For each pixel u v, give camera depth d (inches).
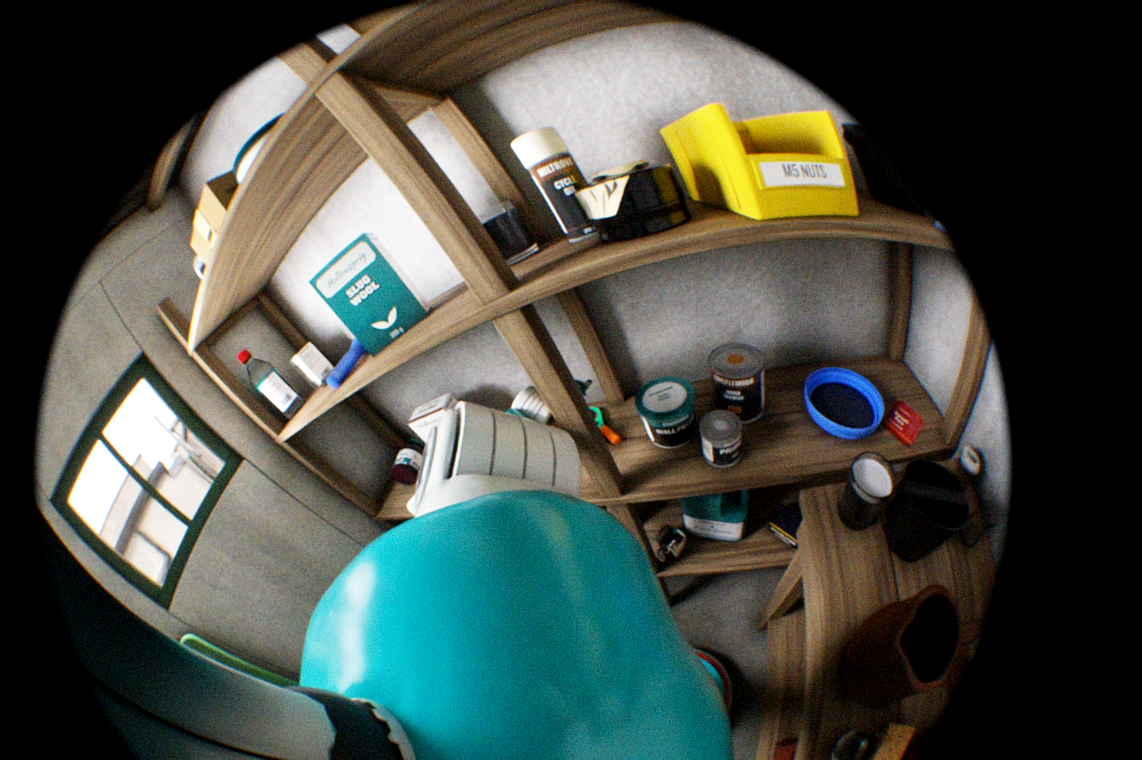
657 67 5.92
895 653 3.91
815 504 14.30
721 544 30.79
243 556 23.63
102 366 9.04
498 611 2.53
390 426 42.00
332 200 17.14
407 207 18.09
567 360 27.95
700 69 4.83
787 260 14.30
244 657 20.44
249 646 21.40
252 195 8.16
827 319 16.09
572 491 6.66
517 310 12.77
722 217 8.37
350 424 37.78
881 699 4.10
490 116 11.54
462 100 10.39
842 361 17.34
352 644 2.84
